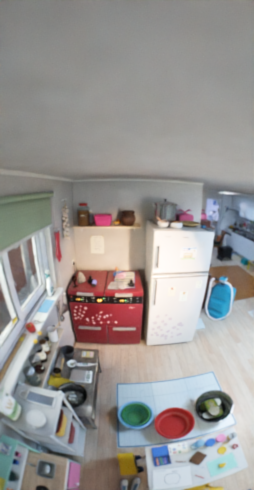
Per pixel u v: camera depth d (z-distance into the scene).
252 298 3.381
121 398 1.506
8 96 0.184
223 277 2.754
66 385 1.190
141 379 1.794
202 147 0.579
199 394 1.480
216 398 1.340
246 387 1.399
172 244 1.974
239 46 0.085
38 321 1.312
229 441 0.573
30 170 1.113
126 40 0.110
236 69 0.129
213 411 1.132
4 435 0.373
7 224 0.954
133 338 2.330
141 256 2.792
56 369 1.378
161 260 2.016
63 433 0.637
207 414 1.145
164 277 2.070
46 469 0.343
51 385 1.217
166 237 1.951
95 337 2.306
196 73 0.164
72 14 0.060
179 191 2.563
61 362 1.509
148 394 1.563
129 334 2.306
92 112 0.321
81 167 1.229
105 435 1.010
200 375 1.767
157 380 1.769
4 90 0.162
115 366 2.000
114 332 2.288
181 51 0.122
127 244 2.736
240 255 5.910
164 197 2.579
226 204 6.880
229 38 0.078
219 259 5.744
